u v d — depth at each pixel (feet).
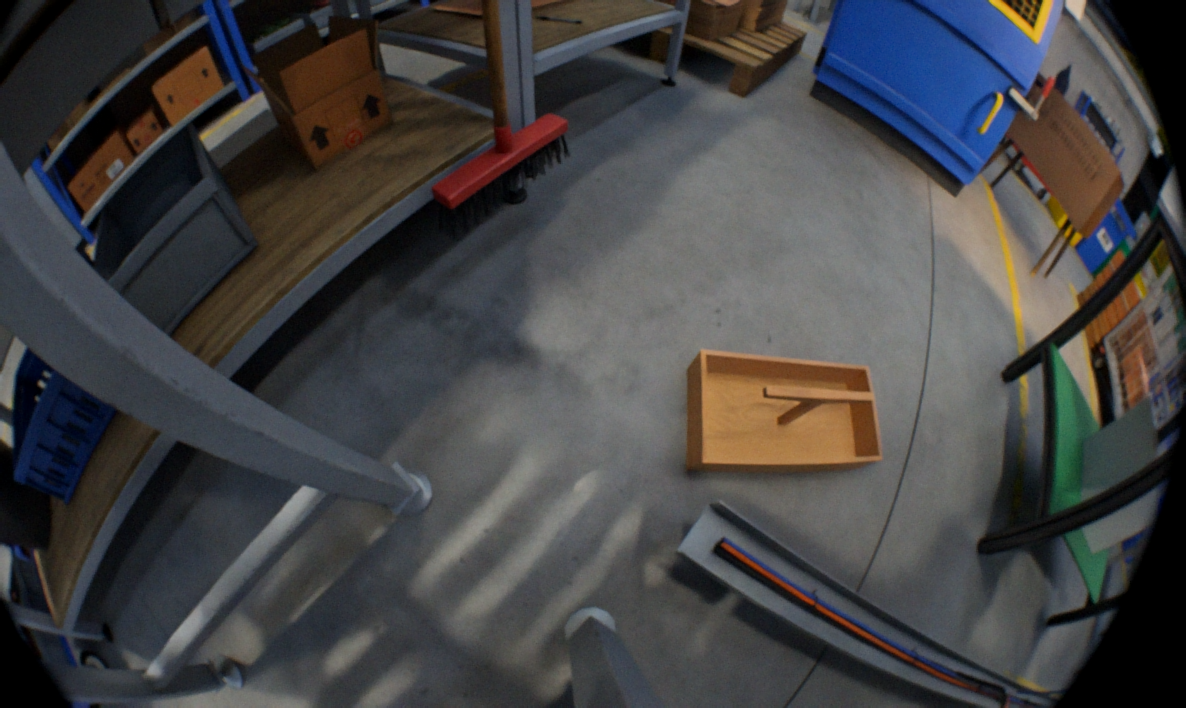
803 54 5.470
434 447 1.925
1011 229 3.361
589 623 1.271
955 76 2.380
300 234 1.764
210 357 1.372
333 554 1.570
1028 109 1.634
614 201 2.884
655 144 3.313
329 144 2.001
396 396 2.064
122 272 0.997
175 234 1.229
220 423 0.562
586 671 0.843
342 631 1.343
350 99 1.917
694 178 3.072
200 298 1.497
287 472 0.813
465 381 2.126
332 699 1.091
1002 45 1.513
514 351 2.229
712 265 2.582
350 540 1.624
